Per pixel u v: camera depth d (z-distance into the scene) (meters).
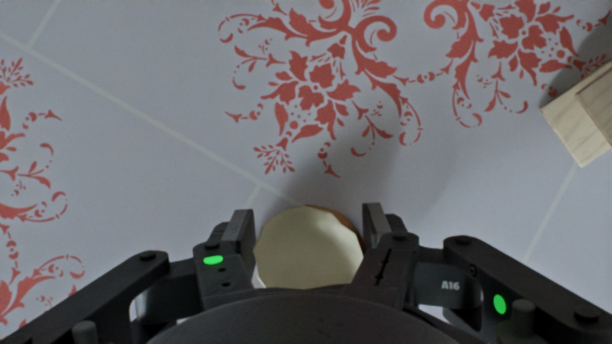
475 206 0.218
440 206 0.218
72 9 0.218
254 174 0.216
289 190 0.216
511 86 0.222
